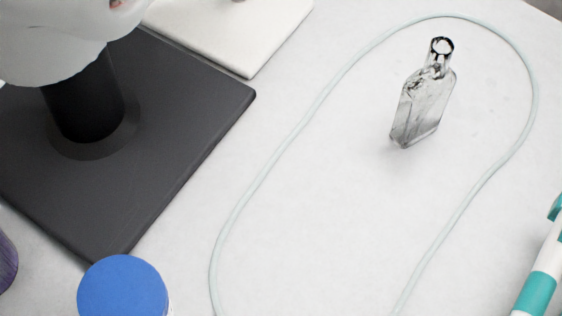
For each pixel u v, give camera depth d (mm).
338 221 515
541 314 418
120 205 503
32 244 503
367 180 533
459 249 502
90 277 438
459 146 549
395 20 618
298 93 575
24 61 407
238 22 600
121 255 446
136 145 530
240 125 558
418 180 533
